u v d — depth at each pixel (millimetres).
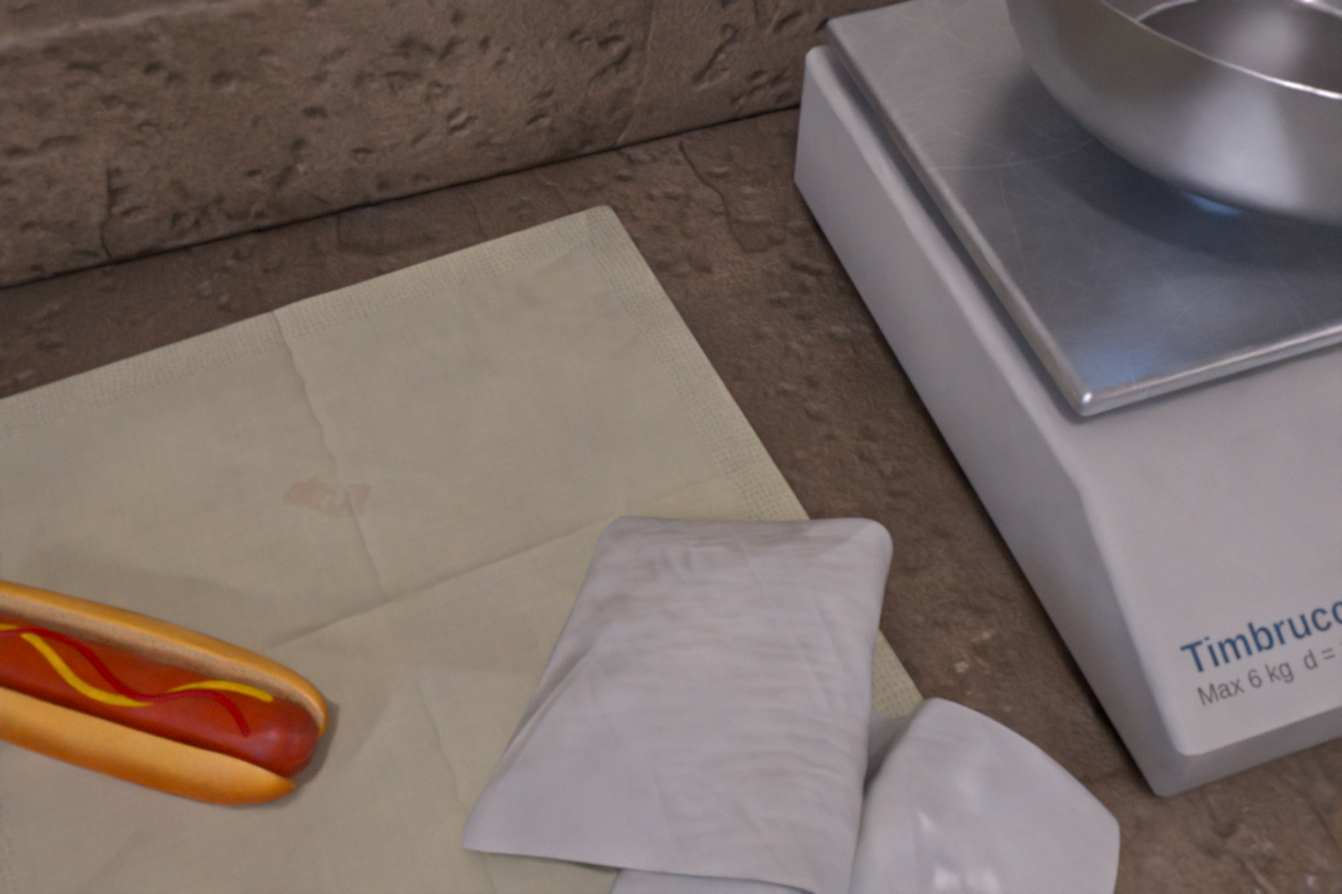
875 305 509
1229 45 478
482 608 451
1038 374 416
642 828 362
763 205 569
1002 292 418
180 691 395
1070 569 413
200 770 385
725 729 370
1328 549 398
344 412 501
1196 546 393
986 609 452
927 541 468
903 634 446
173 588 456
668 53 555
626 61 551
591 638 413
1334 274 417
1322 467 404
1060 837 353
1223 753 387
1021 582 458
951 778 357
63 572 460
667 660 392
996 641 445
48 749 397
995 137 455
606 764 377
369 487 480
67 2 471
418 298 536
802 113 529
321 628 447
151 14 470
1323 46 477
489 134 557
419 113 537
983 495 461
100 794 412
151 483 482
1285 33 481
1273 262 420
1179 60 353
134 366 515
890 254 482
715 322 529
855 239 511
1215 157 375
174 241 545
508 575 458
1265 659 388
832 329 527
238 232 553
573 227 560
